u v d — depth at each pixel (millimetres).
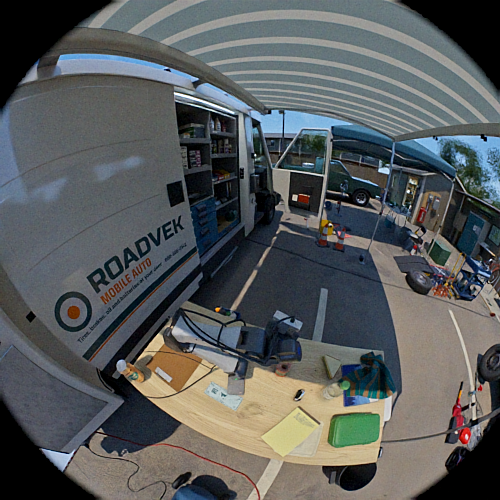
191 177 1712
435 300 1694
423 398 624
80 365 446
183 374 560
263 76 826
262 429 380
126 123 517
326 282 2294
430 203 4078
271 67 656
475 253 2315
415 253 2992
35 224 236
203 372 584
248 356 324
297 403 469
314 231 3754
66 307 404
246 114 1719
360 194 5937
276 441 328
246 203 2382
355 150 4211
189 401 459
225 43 374
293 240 3359
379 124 1206
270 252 2971
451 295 1582
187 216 1223
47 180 246
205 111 1217
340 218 4628
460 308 1362
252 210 2581
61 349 348
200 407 444
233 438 343
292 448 296
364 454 196
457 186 2958
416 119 629
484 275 984
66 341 368
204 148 1465
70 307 426
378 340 1406
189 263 1372
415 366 982
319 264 2668
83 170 406
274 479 382
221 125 1652
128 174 658
